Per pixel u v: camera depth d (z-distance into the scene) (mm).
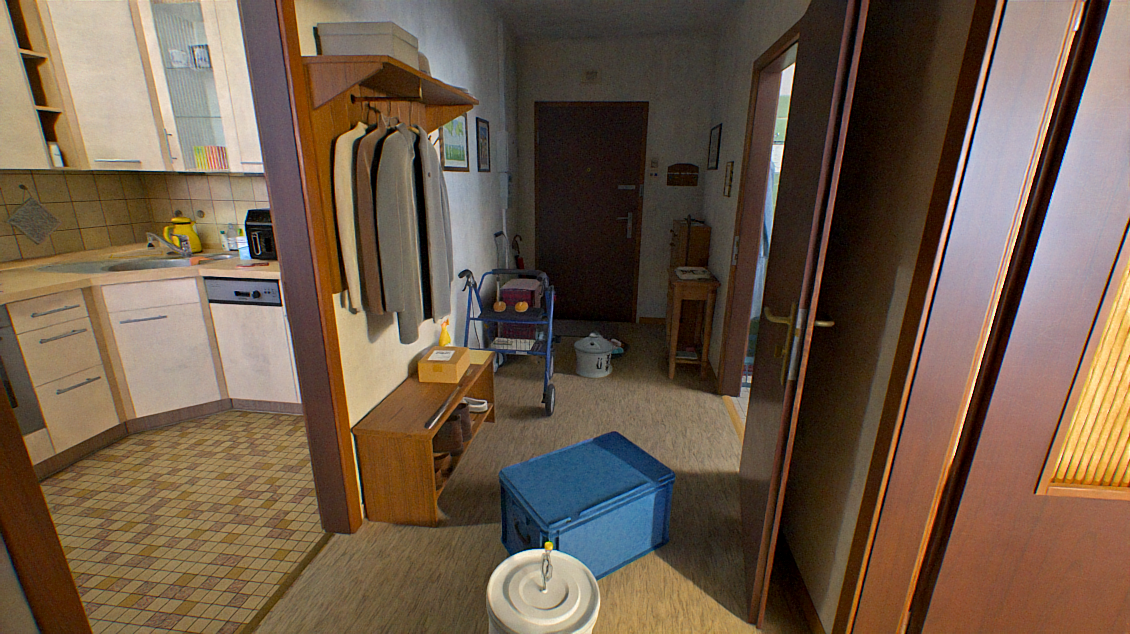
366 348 2004
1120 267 989
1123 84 901
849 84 1091
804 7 1972
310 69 1519
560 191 4520
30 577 869
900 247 1192
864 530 1264
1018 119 938
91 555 1828
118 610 1603
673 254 4248
